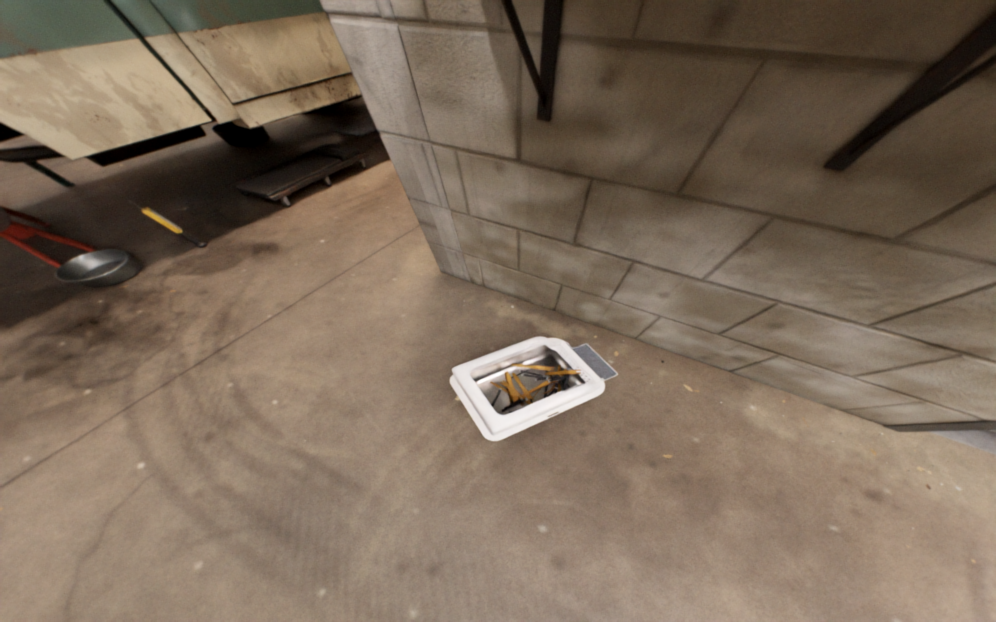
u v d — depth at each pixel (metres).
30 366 0.992
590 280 0.845
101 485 0.774
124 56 0.879
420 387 0.936
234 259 1.314
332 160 1.698
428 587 0.649
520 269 0.958
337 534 0.707
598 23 0.364
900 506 0.734
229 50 1.032
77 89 0.853
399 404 0.902
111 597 0.642
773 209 0.466
